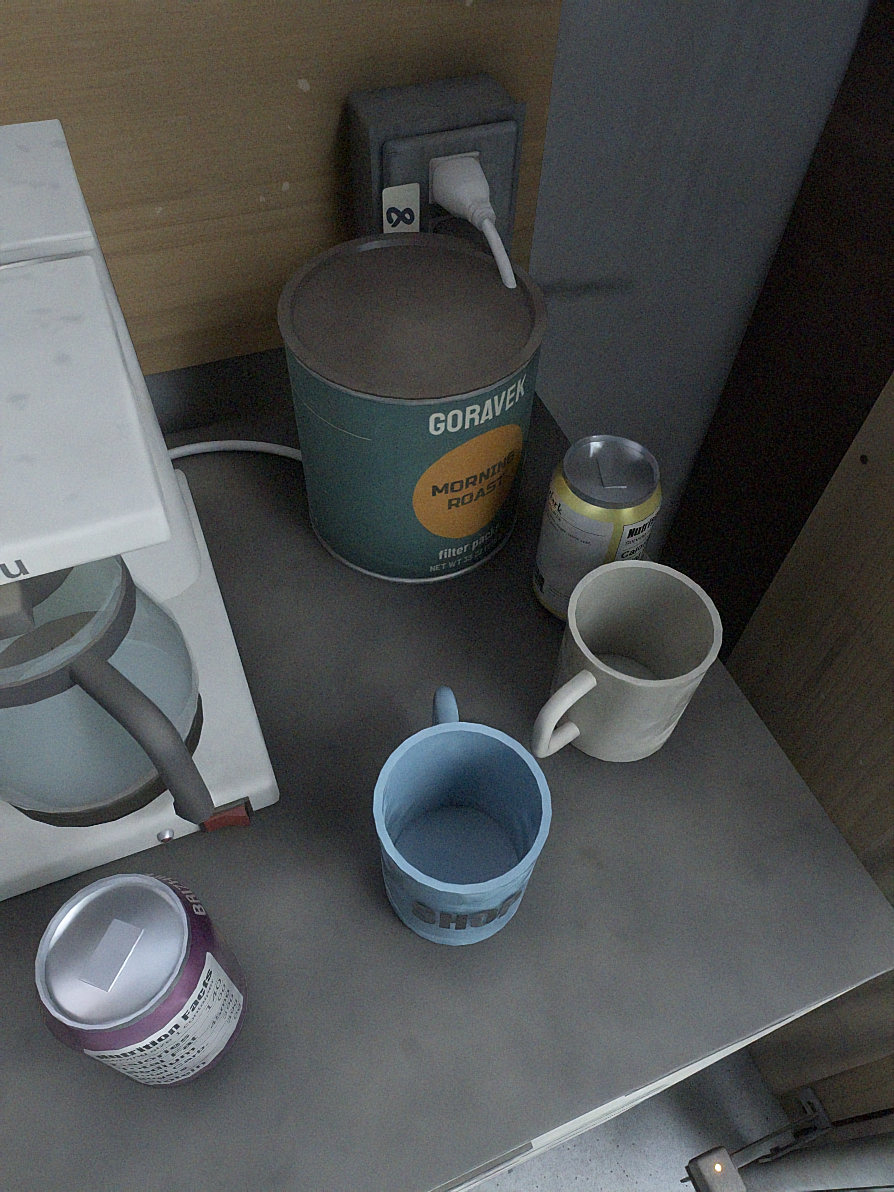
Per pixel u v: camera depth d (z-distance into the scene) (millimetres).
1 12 459
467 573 586
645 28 644
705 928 449
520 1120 396
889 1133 835
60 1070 404
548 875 463
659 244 807
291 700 523
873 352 775
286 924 444
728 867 469
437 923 409
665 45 660
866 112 716
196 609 523
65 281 336
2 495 268
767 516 982
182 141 537
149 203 558
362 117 533
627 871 466
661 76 678
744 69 702
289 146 563
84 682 350
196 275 607
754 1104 1187
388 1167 385
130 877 337
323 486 538
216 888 455
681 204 781
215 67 513
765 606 874
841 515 735
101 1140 388
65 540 261
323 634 553
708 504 1088
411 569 567
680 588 472
